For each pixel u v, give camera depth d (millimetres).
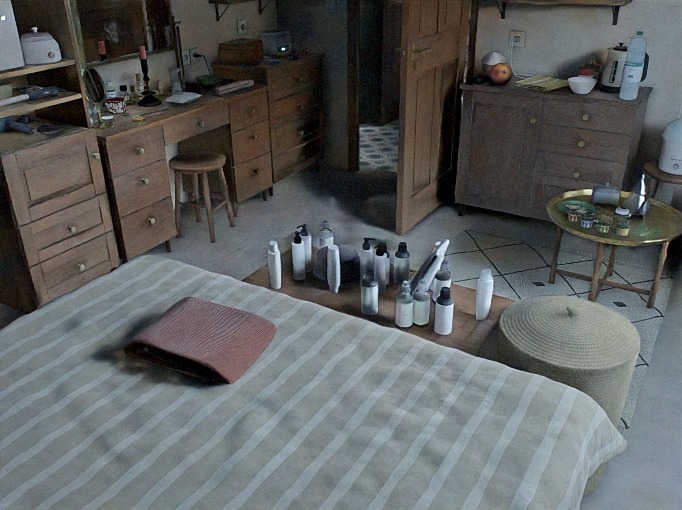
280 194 4390
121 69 3569
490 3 3777
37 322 2006
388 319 2147
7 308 3109
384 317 2159
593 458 1643
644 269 3364
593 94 3366
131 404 1650
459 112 4094
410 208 3775
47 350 1874
